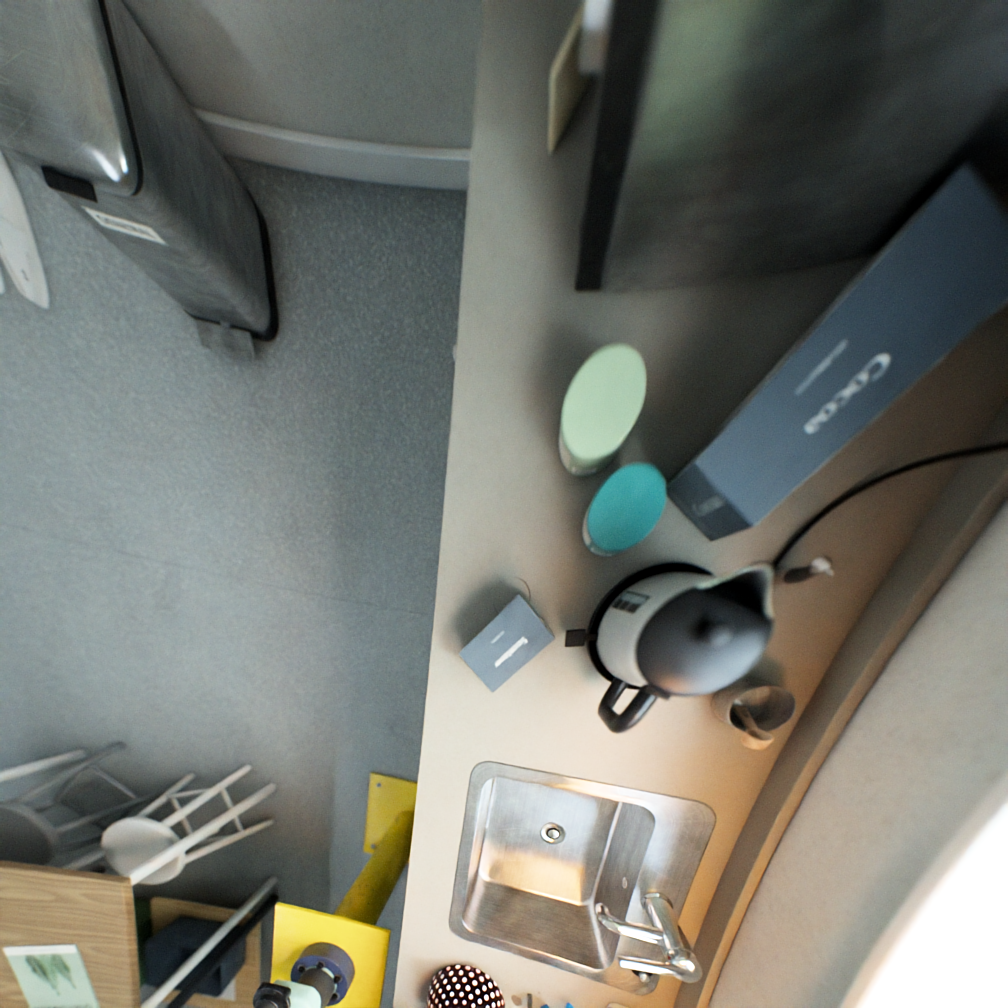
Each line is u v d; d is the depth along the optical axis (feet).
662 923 2.487
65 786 6.582
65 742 7.127
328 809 6.672
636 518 1.822
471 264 1.930
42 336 5.228
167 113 3.641
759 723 2.171
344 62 3.646
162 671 6.361
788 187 1.488
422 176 4.132
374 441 4.808
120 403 5.264
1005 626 1.610
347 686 5.854
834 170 1.458
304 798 6.688
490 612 2.314
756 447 1.615
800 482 1.626
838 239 1.659
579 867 3.371
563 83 1.673
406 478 4.848
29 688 6.875
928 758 1.695
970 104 1.359
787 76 1.262
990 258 1.460
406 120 3.855
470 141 3.892
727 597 1.847
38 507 5.871
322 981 3.744
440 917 3.149
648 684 1.623
